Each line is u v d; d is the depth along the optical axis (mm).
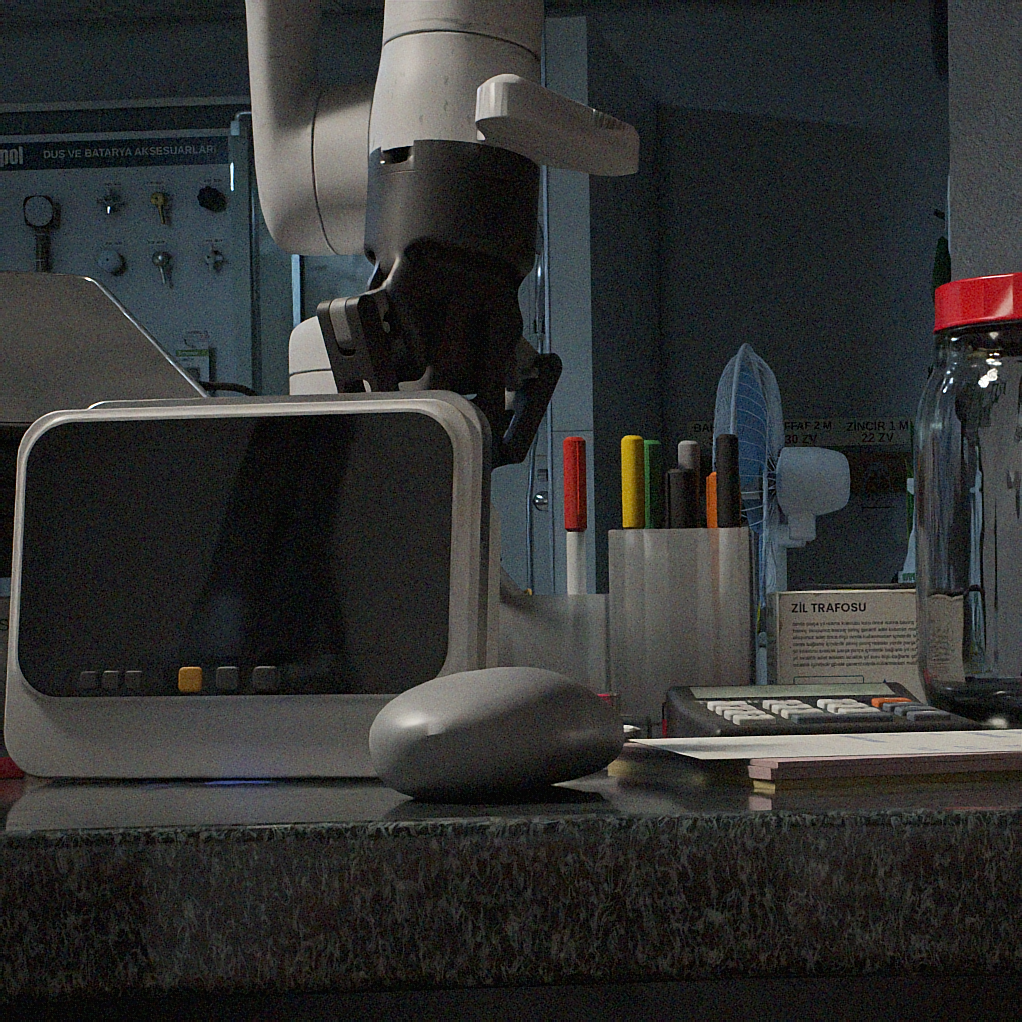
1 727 1089
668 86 6758
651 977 714
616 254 6118
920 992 1151
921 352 6711
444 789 772
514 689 777
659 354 6735
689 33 6750
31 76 6916
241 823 702
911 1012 1151
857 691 1142
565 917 708
